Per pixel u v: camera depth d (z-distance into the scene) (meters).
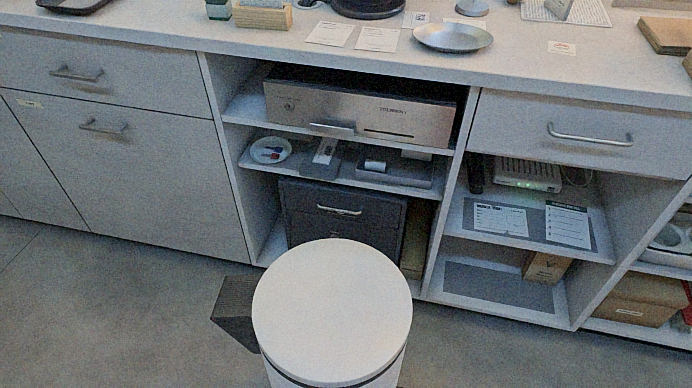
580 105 0.802
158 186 1.278
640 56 0.818
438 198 1.092
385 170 1.139
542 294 1.377
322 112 0.947
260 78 1.145
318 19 0.926
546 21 0.920
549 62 0.802
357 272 0.853
